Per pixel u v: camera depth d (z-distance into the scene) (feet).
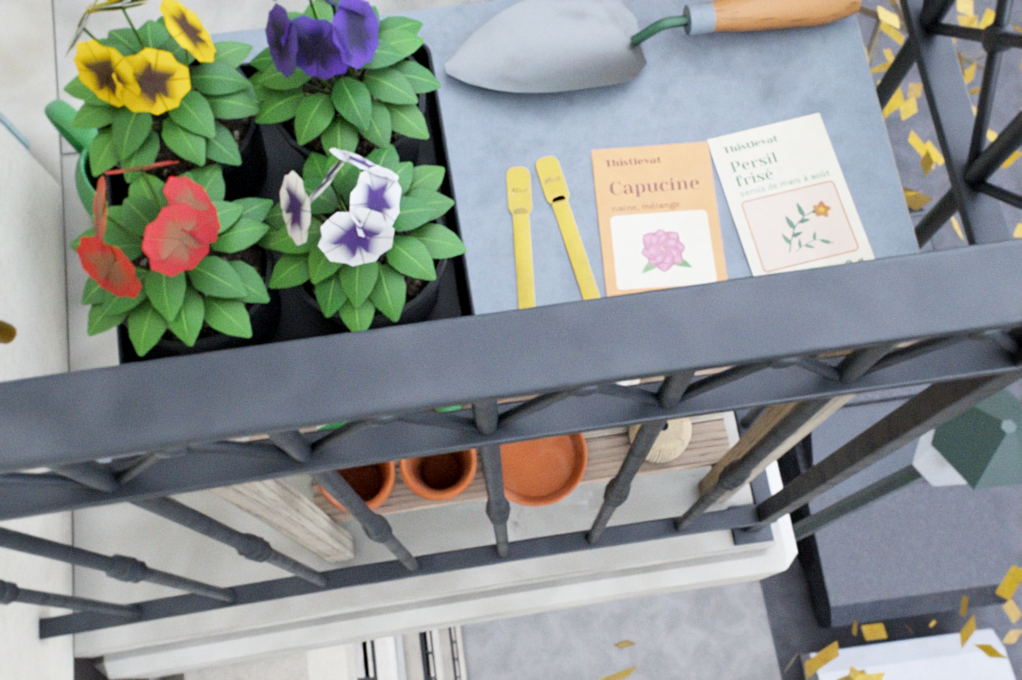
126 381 1.692
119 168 2.241
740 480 3.280
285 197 1.959
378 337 1.716
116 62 1.955
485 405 1.942
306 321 2.396
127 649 4.822
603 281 2.442
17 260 4.699
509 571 4.821
